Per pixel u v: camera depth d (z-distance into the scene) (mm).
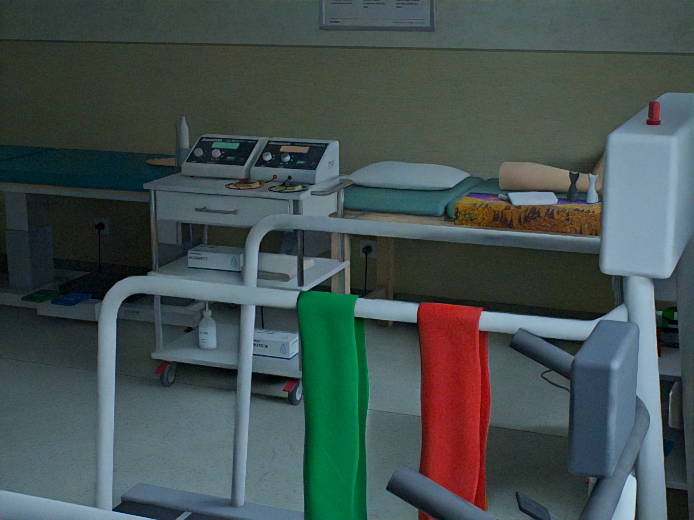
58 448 3960
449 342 2115
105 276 5680
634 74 4846
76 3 5770
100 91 5831
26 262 5652
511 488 3636
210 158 4453
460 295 5355
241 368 3074
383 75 5257
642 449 2018
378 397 4418
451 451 2162
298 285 4213
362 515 2311
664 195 1902
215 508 3173
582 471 1136
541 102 5017
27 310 5580
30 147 5945
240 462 3145
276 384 4563
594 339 1173
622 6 4804
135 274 5993
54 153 5744
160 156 5633
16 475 3749
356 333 2223
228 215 4240
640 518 2056
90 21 5763
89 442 4009
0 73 6032
